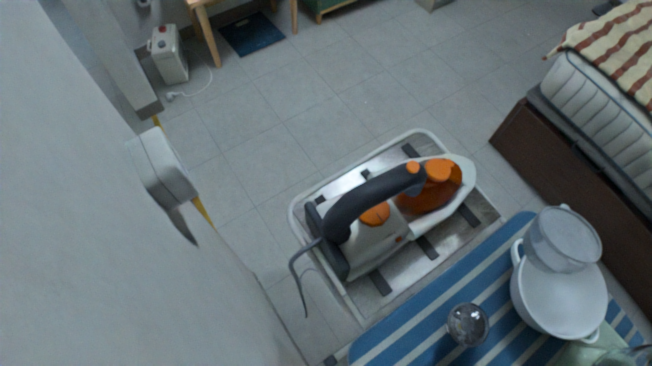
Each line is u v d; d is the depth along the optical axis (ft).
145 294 0.590
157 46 5.125
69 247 0.419
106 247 0.538
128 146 1.126
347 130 5.327
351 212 1.117
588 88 3.409
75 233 0.456
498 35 6.504
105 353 0.363
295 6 5.826
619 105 3.202
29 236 0.341
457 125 5.405
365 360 1.281
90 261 0.456
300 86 5.747
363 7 6.800
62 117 0.642
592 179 3.878
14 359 0.222
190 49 6.135
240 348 1.081
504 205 4.750
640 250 3.655
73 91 0.813
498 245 1.505
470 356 1.286
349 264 1.244
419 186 1.251
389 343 1.311
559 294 1.362
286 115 5.451
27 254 0.321
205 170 4.952
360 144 5.205
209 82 5.743
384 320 1.357
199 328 0.786
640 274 3.777
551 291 1.378
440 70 5.981
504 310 1.370
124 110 5.475
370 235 1.327
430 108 5.561
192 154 5.080
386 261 1.474
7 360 0.213
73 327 0.332
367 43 6.278
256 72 5.890
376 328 1.340
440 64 6.054
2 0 0.538
